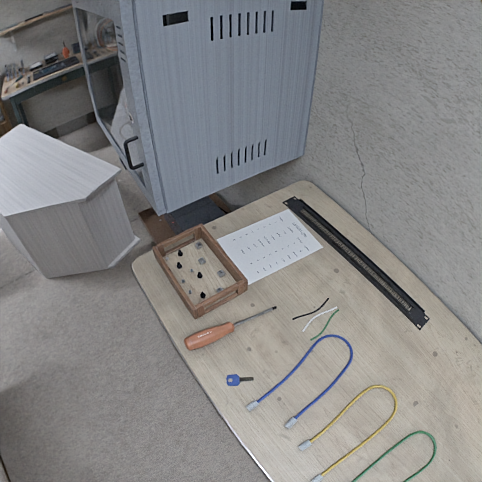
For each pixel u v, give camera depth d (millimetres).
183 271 741
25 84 1617
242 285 682
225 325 640
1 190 1311
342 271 751
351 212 875
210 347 632
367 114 672
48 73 1663
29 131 1662
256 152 818
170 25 471
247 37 571
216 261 760
